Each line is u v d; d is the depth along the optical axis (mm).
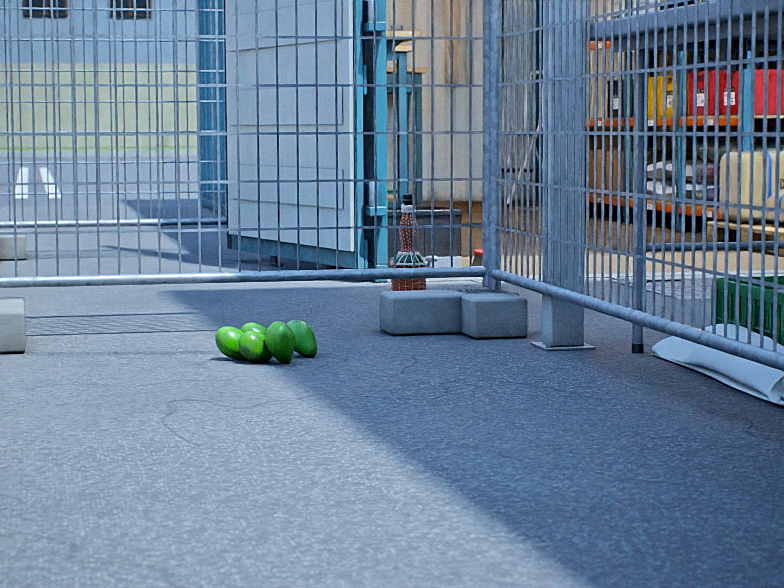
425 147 11824
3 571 2009
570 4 3917
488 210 4443
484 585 1937
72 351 3990
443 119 11869
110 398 3292
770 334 3613
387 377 3552
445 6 11630
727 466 2609
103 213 10478
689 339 3086
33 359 3854
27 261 6706
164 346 4073
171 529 2215
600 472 2567
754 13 2803
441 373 3606
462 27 11802
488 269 4457
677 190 8293
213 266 6425
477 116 11917
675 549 2099
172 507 2343
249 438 2861
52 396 3320
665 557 2060
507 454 2711
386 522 2248
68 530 2212
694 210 3076
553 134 3892
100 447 2787
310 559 2057
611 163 3508
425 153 11827
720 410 3122
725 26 3275
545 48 3973
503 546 2117
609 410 3127
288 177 6113
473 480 2513
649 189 8848
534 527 2217
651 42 3664
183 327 4460
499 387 3409
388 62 11721
